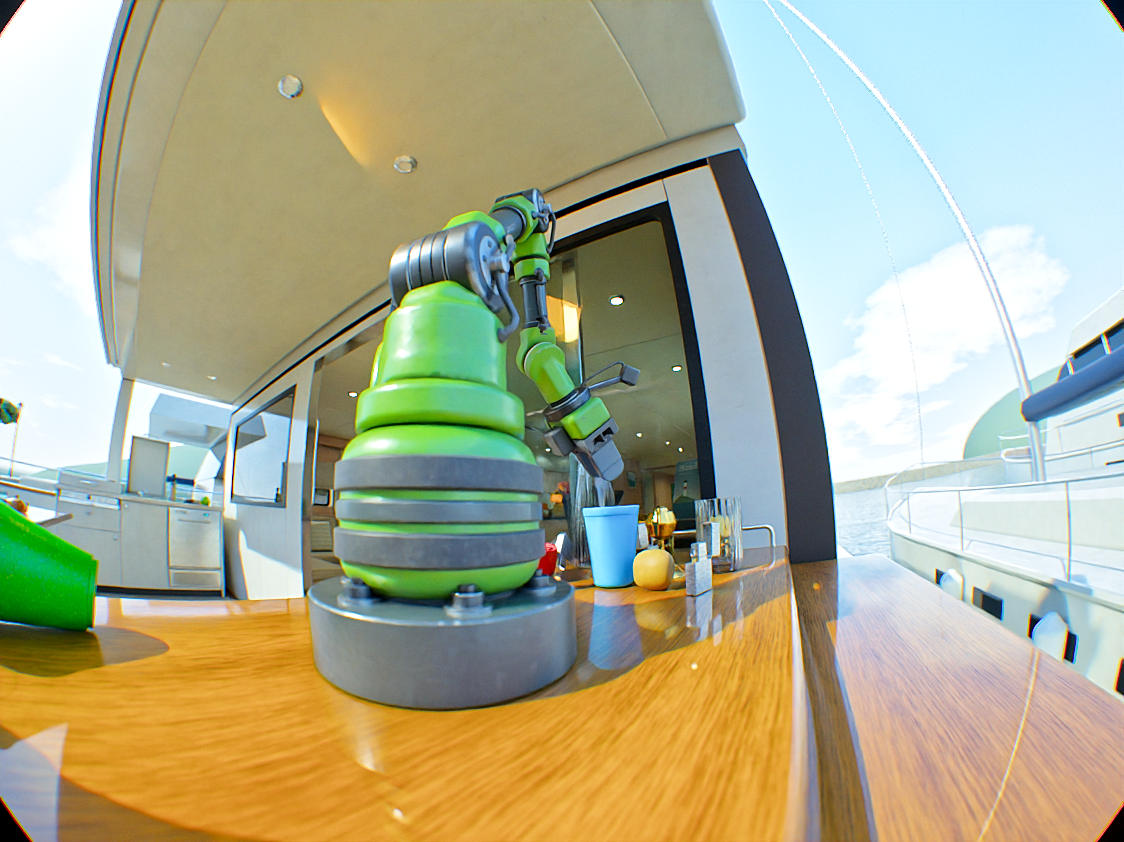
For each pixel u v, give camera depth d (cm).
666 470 1039.2
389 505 18.3
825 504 72.5
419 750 10.9
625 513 45.6
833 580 51.3
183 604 20.8
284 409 329.2
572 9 63.1
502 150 111.0
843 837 7.0
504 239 32.4
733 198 95.6
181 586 225.2
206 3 32.1
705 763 9.7
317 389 216.5
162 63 40.0
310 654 18.7
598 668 20.2
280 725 10.2
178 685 9.8
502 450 21.8
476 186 126.5
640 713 14.2
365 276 173.2
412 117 92.5
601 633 27.1
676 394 340.5
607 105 94.5
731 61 76.2
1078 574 78.3
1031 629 101.3
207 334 197.5
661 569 40.0
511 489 21.1
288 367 247.2
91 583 10.1
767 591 33.2
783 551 56.5
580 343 122.6
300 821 5.5
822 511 72.5
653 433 513.4
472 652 15.7
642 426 467.0
